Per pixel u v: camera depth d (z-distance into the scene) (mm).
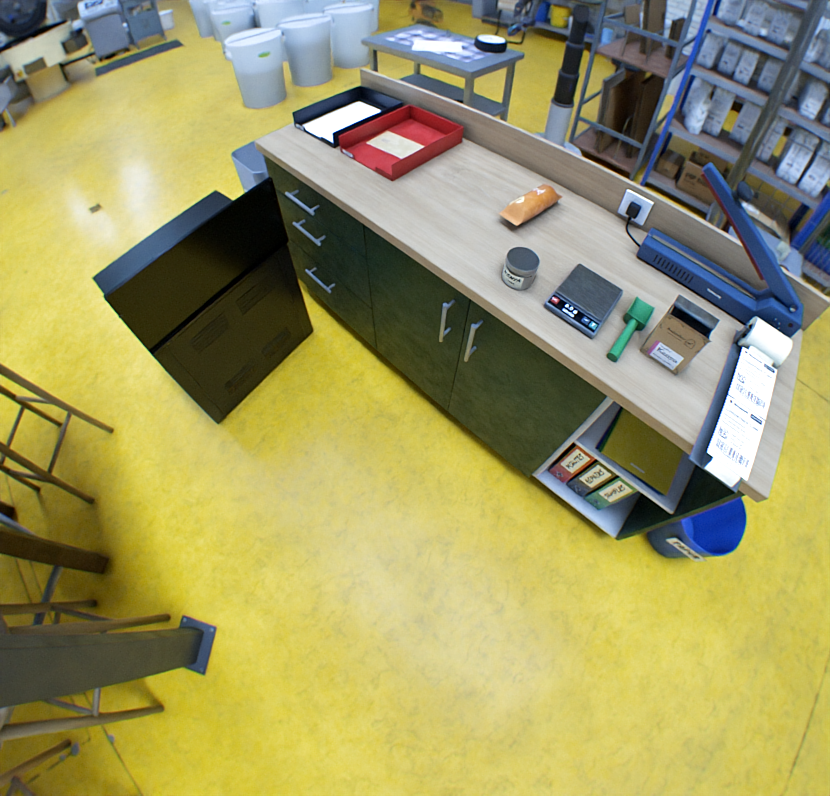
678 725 745
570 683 908
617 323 857
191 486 1380
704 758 648
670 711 784
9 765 537
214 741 758
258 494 1381
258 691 895
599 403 835
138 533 1224
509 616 1087
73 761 610
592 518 1193
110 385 1660
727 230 1878
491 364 1087
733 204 753
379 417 1621
